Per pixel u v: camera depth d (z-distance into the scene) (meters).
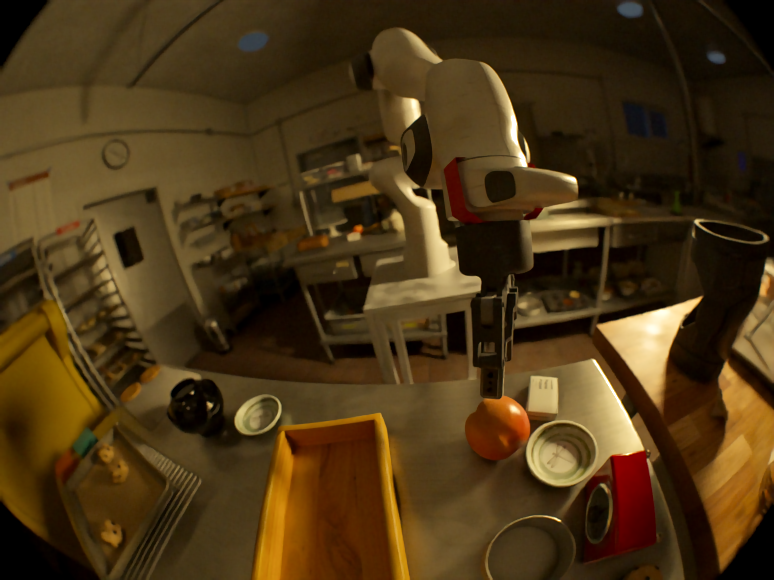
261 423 0.358
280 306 3.267
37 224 0.555
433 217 0.745
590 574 0.065
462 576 0.121
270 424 0.338
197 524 0.170
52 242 0.737
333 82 2.956
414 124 0.241
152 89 1.473
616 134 2.428
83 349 0.762
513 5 1.426
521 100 2.646
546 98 2.532
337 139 3.352
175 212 2.116
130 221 1.634
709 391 0.138
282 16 1.403
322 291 3.458
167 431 0.337
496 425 0.229
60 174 0.703
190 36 1.074
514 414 0.233
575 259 2.700
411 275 0.820
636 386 0.246
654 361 0.254
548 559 0.106
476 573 0.120
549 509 0.160
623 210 1.080
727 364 0.137
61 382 0.344
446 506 0.205
